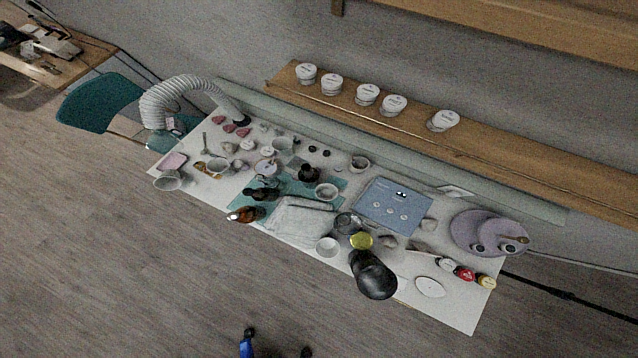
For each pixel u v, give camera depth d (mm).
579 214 572
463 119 401
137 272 1321
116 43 913
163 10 507
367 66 389
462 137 387
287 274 1299
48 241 1398
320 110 424
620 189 347
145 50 836
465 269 599
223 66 661
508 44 252
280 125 804
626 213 312
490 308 1215
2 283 1314
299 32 382
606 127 299
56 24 1001
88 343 1195
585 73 246
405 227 580
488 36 253
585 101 277
